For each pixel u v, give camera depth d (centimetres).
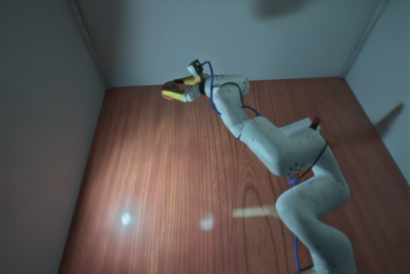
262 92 143.2
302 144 53.2
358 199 104.0
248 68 142.0
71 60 106.2
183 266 89.2
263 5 113.4
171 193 106.1
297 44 131.2
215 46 129.1
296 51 134.7
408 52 104.5
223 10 114.1
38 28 84.7
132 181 109.6
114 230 96.9
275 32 124.7
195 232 96.3
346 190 53.7
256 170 112.6
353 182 108.7
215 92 78.4
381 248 92.4
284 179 109.8
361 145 120.5
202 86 80.9
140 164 114.8
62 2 101.4
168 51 129.7
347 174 111.1
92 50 124.3
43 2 88.3
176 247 93.1
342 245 48.5
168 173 111.9
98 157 117.2
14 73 72.3
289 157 52.0
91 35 119.9
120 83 145.0
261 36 126.1
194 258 90.7
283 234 95.7
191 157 116.9
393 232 95.9
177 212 101.1
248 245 93.3
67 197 97.3
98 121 130.7
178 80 92.3
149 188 107.5
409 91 105.1
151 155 117.7
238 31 123.0
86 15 112.0
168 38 123.7
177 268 88.8
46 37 89.0
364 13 119.6
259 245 93.3
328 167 54.9
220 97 69.0
